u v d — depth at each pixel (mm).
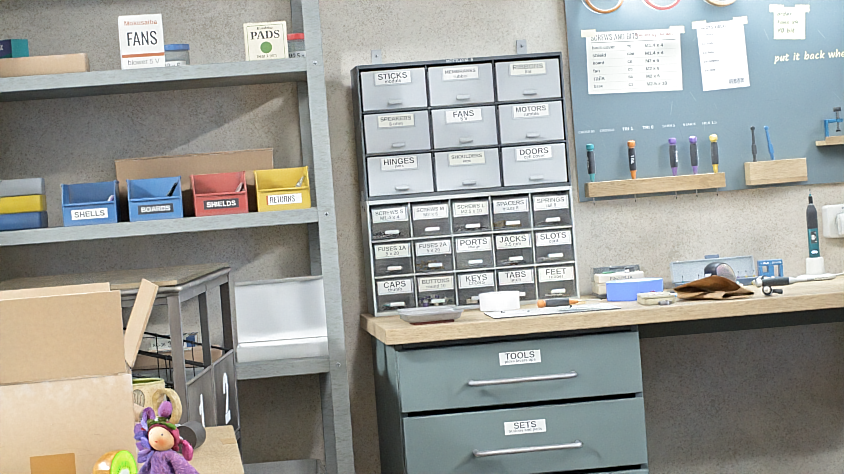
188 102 4714
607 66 4794
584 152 4792
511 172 4628
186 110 4714
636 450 4252
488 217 4662
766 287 4272
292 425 4749
